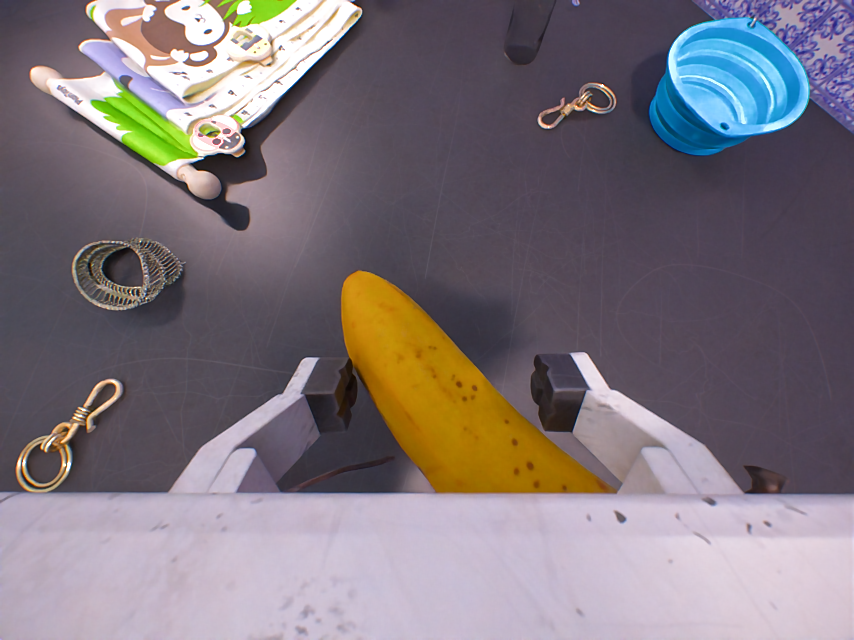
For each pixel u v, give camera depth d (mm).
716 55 313
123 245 260
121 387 250
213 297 273
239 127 293
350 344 99
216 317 269
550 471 81
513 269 286
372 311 97
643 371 267
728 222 303
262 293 275
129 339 263
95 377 255
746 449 254
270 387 257
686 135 299
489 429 83
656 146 322
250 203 296
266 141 312
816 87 335
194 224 289
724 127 273
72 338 262
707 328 277
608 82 340
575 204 304
